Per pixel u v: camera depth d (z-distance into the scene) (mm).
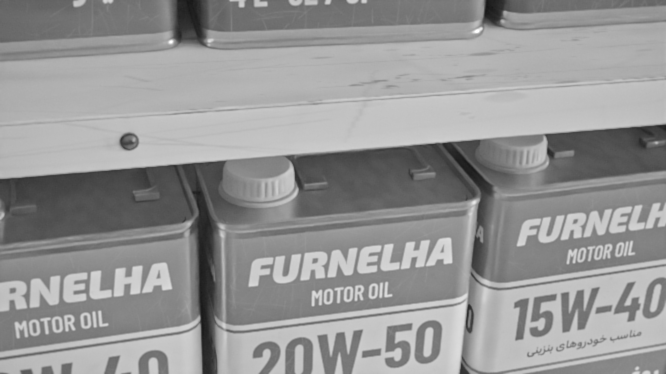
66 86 530
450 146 727
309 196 657
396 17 600
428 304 678
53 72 546
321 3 586
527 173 697
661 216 716
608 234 709
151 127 507
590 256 713
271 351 662
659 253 732
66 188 656
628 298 743
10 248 584
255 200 642
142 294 625
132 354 643
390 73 561
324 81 547
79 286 609
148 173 668
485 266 700
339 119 532
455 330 695
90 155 506
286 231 623
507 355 733
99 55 572
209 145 520
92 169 510
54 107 505
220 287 638
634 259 727
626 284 736
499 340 724
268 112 520
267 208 641
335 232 632
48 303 608
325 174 686
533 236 689
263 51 586
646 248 726
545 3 631
